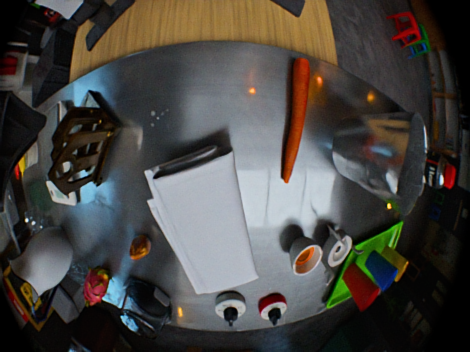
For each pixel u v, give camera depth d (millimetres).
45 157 184
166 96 210
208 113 218
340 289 318
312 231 265
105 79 195
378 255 266
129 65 194
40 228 255
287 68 204
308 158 235
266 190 244
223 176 166
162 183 156
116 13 228
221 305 273
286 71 205
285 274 286
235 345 1629
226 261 225
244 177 239
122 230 258
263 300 297
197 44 194
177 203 169
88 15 148
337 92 210
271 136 227
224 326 328
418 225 1451
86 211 249
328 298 327
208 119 220
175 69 202
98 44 252
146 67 198
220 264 225
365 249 289
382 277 213
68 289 713
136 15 246
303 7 244
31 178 225
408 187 112
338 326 1790
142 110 213
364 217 268
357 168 167
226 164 161
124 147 224
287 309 320
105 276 262
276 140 228
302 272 234
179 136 224
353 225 270
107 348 1077
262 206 250
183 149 228
